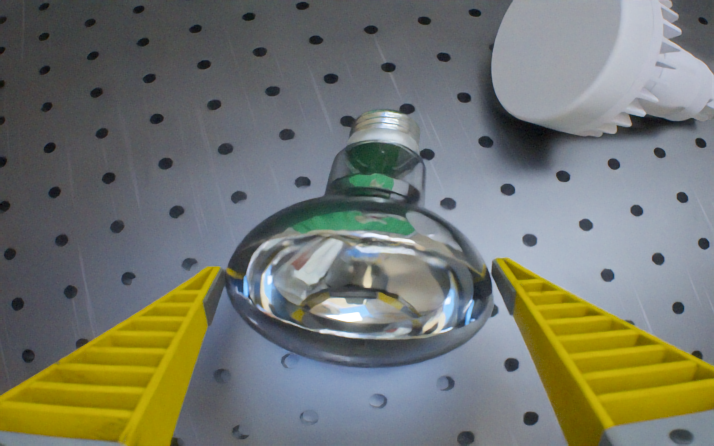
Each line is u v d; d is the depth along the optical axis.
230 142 0.235
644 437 0.086
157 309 0.146
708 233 0.224
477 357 0.207
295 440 0.196
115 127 0.237
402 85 0.245
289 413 0.199
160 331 0.132
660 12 0.171
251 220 0.224
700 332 0.210
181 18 0.257
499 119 0.240
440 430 0.198
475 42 0.253
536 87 0.204
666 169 0.234
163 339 0.130
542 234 0.223
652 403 0.099
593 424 0.095
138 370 0.114
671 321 0.212
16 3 0.262
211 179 0.229
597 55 0.175
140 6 0.261
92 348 0.123
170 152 0.233
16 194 0.226
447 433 0.198
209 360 0.205
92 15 0.258
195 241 0.220
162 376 0.112
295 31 0.254
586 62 0.179
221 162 0.232
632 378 0.107
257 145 0.234
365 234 0.143
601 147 0.237
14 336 0.206
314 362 0.206
